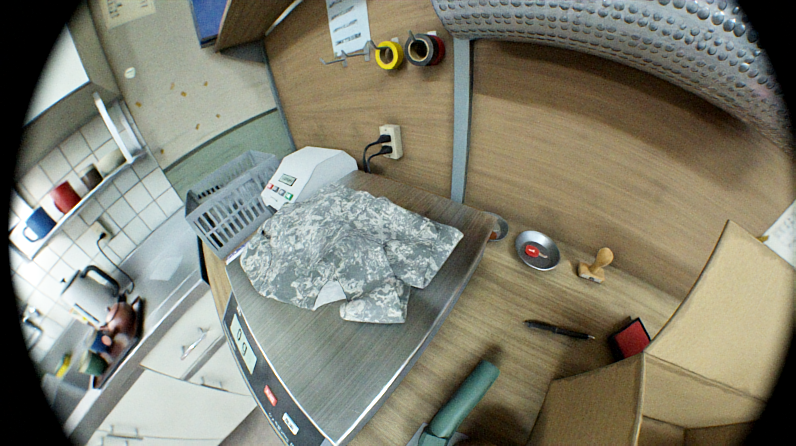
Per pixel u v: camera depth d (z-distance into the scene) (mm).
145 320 244
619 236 260
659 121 125
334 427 112
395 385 191
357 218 257
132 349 175
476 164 396
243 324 216
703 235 121
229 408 473
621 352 172
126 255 319
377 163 588
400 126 450
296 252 257
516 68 229
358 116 506
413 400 204
